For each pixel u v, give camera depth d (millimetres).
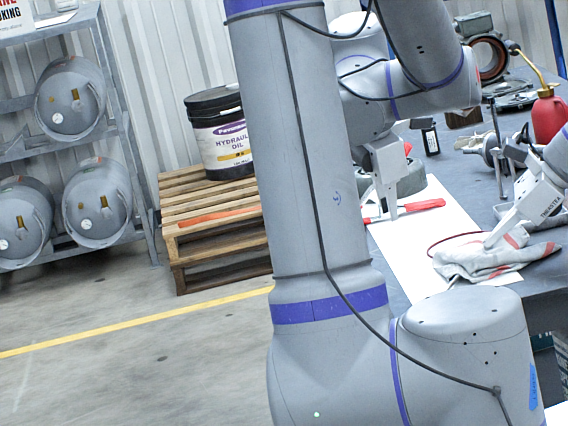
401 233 3211
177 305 6217
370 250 3148
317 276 2038
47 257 7054
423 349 2008
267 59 2030
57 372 5747
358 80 2553
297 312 2038
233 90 6979
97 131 6943
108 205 6892
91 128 6744
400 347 2025
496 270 2816
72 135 6819
